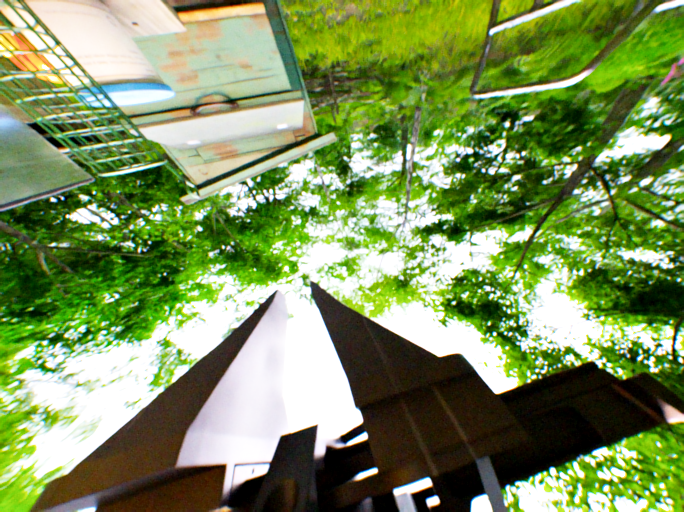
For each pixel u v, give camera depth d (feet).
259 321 0.269
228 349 0.223
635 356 17.378
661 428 13.508
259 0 2.494
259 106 2.367
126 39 0.836
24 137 0.827
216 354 0.219
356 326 0.214
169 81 2.115
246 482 0.167
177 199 18.690
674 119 15.568
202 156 3.474
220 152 3.499
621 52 6.824
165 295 33.792
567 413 0.181
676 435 12.602
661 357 15.161
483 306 23.385
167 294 33.505
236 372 0.202
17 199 0.731
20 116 5.317
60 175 0.896
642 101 50.520
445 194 28.318
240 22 1.962
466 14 7.619
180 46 1.973
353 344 0.188
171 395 0.176
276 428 0.237
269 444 0.217
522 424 0.179
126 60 0.833
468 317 24.208
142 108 2.203
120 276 26.700
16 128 0.814
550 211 25.214
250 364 0.226
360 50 10.303
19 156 0.786
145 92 0.927
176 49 1.980
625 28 1.907
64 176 0.909
